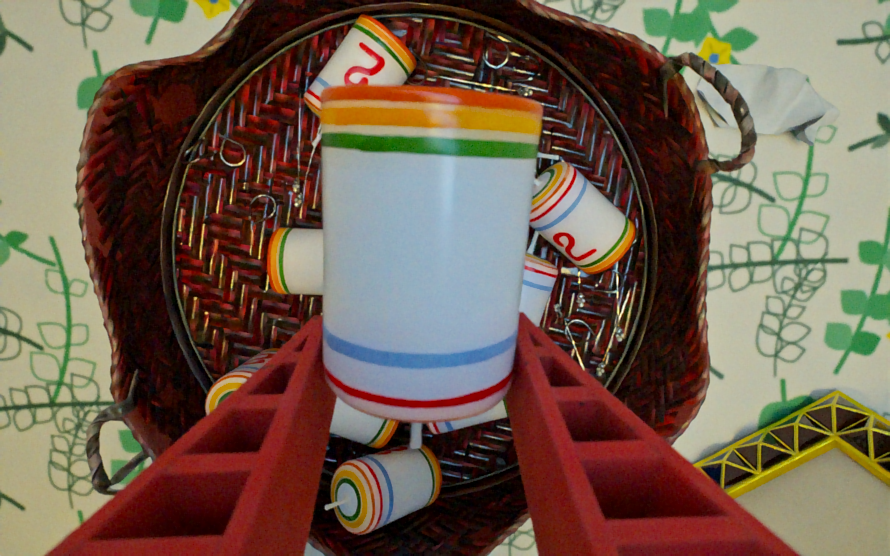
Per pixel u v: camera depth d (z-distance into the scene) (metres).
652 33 0.297
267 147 0.305
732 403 0.324
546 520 0.077
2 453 0.337
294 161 0.305
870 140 0.302
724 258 0.312
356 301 0.082
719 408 0.324
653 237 0.300
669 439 0.250
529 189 0.085
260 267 0.314
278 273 0.274
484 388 0.088
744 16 0.295
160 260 0.305
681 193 0.261
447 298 0.079
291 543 0.076
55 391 0.331
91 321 0.325
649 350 0.296
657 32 0.297
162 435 0.268
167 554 0.056
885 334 0.316
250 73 0.297
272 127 0.303
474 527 0.288
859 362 0.319
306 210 0.309
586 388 0.085
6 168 0.314
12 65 0.306
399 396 0.083
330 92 0.077
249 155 0.306
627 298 0.312
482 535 0.276
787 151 0.304
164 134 0.281
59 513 0.341
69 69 0.306
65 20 0.302
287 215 0.309
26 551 0.345
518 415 0.100
